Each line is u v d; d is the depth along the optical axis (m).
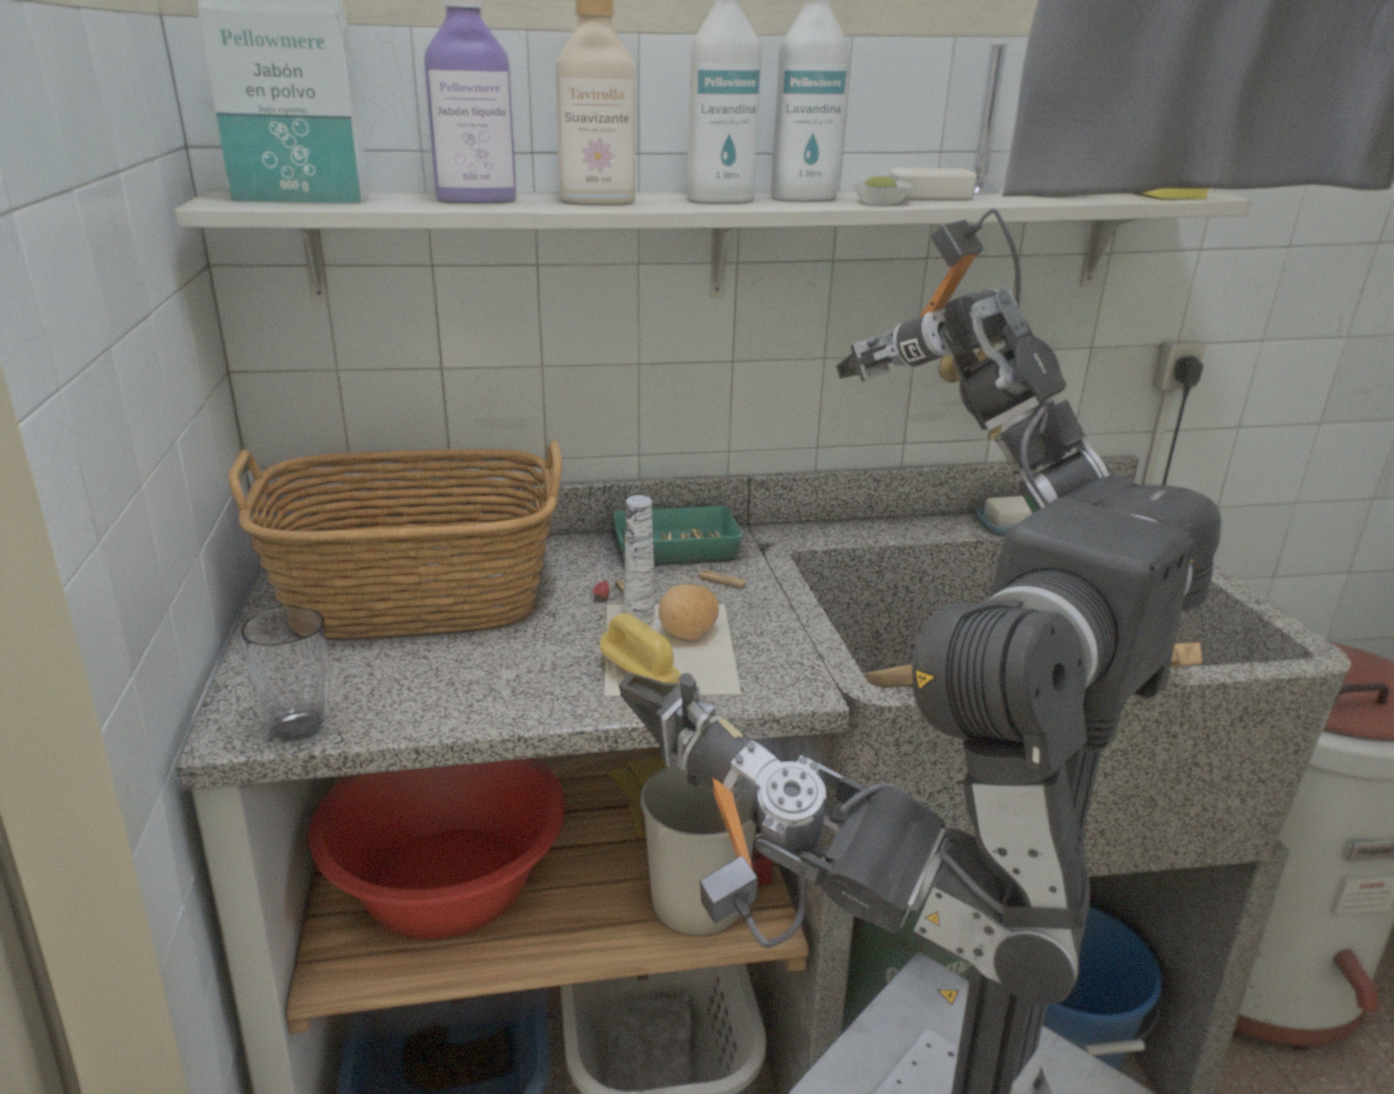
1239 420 1.890
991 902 0.821
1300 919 1.811
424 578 1.380
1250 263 1.766
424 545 1.350
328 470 1.566
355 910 1.572
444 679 1.337
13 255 0.907
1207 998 1.702
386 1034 1.838
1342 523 2.021
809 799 0.887
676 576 1.608
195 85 1.417
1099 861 1.484
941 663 0.791
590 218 1.371
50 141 1.003
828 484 1.778
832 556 1.714
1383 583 2.098
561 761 1.889
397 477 1.594
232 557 1.532
